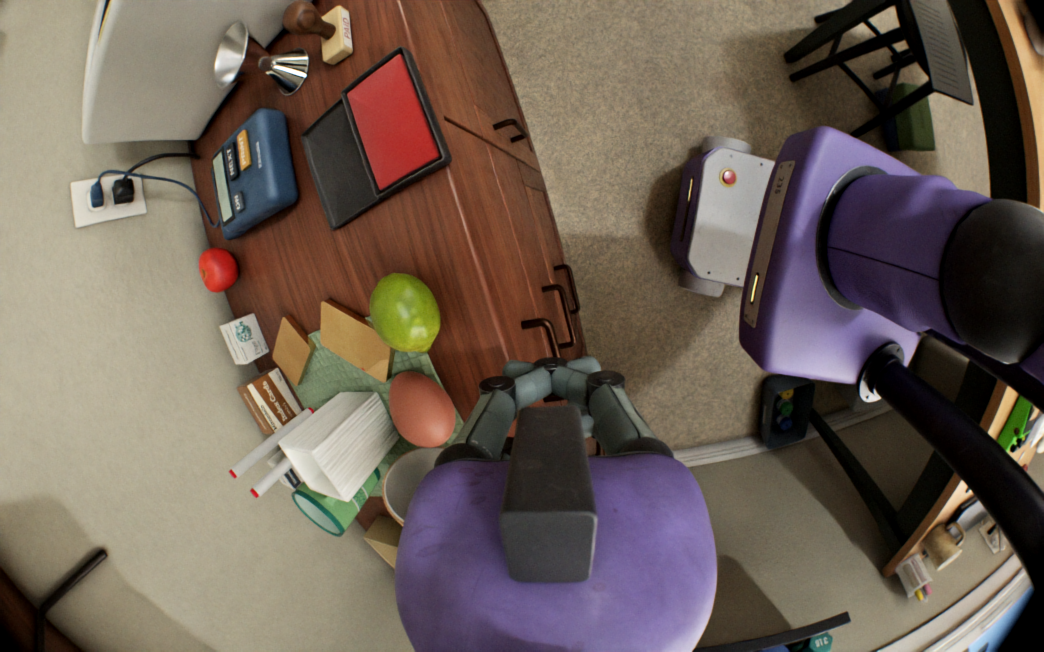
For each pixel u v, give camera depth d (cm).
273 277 32.1
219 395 34.1
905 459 45.1
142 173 24.3
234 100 25.5
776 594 41.6
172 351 28.3
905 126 36.5
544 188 80.7
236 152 22.6
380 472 38.9
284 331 33.0
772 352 26.0
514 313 34.1
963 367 34.0
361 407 29.0
